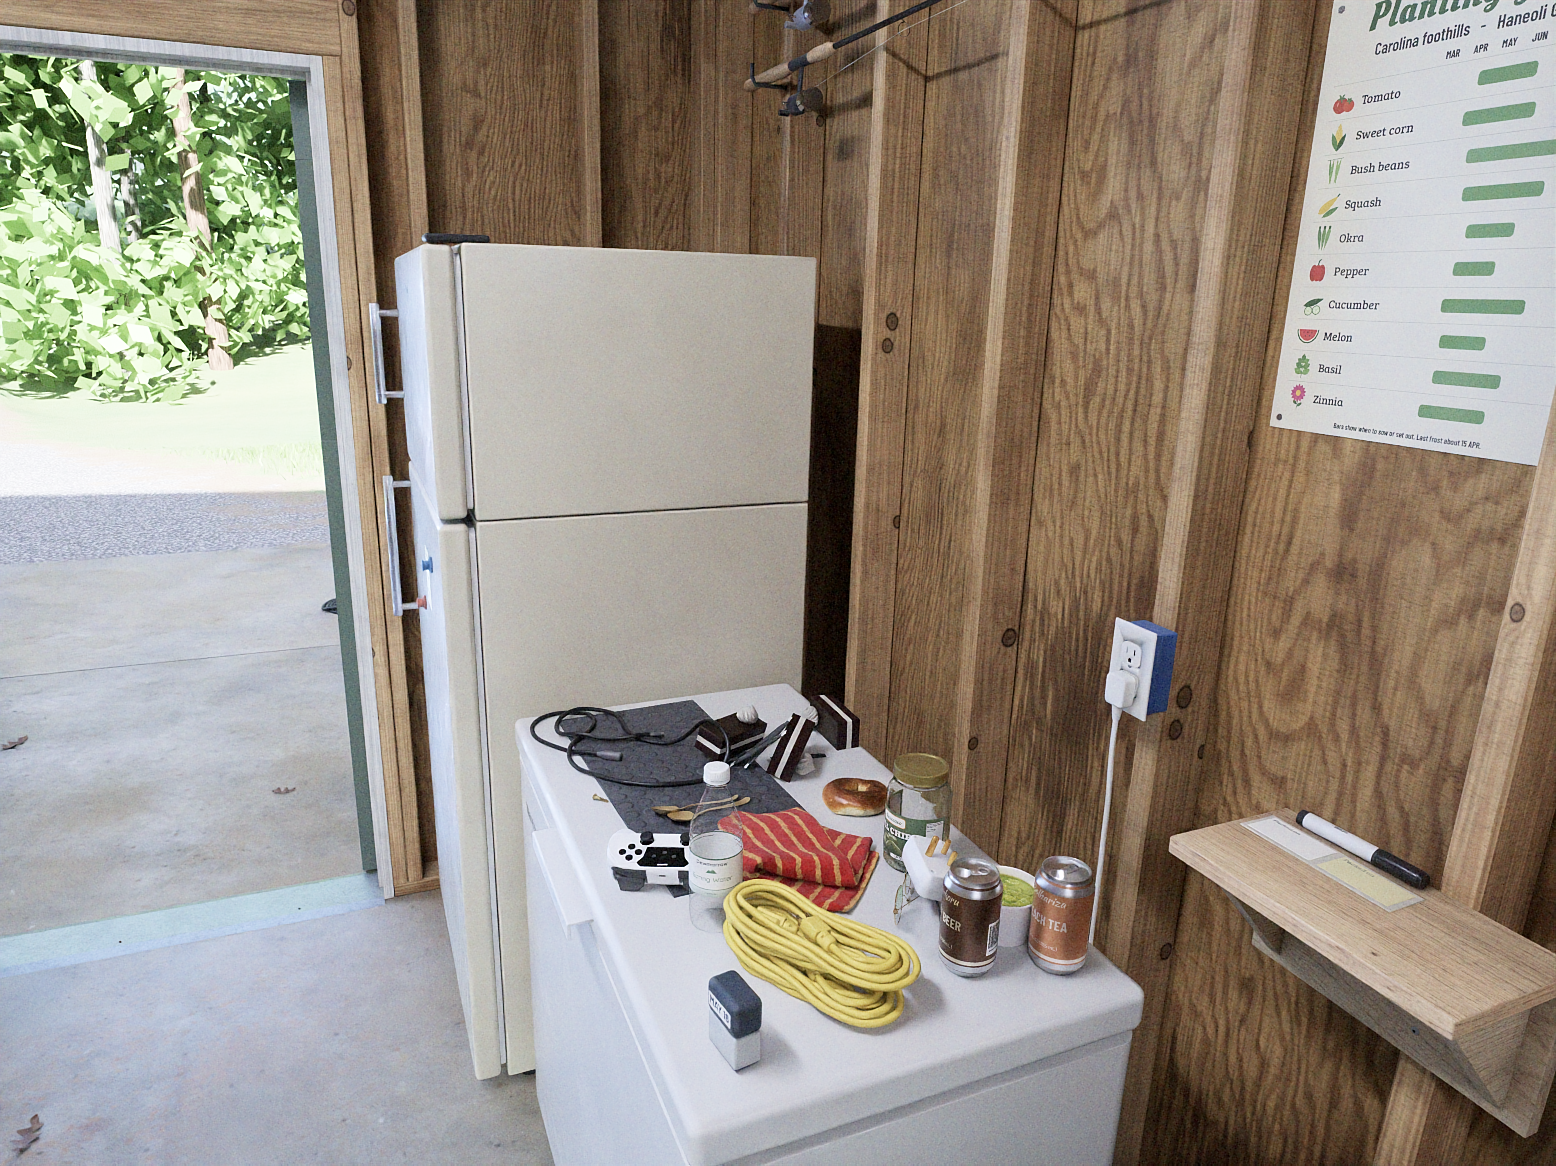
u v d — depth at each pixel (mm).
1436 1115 980
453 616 1750
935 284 1805
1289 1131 1232
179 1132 1918
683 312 1771
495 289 1638
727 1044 977
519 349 1677
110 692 3995
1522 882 928
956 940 1109
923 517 1910
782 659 2035
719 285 1783
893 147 1781
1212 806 1306
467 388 1681
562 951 1523
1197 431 1165
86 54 2019
